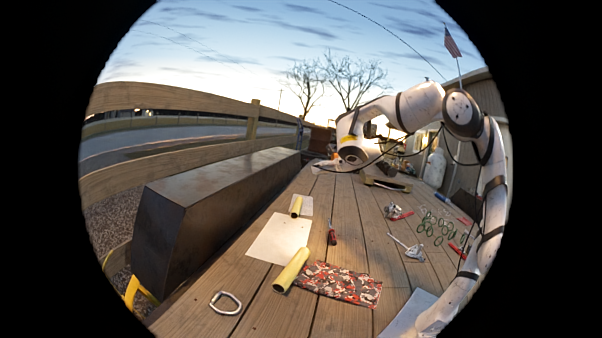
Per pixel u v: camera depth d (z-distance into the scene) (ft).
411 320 0.966
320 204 3.998
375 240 2.734
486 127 0.606
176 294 1.180
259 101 6.318
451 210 4.453
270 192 4.041
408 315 1.060
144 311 1.292
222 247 2.220
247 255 2.032
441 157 13.851
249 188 2.892
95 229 2.083
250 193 2.967
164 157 2.722
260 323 1.104
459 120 0.723
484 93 6.176
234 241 2.421
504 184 0.423
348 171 2.055
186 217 1.484
